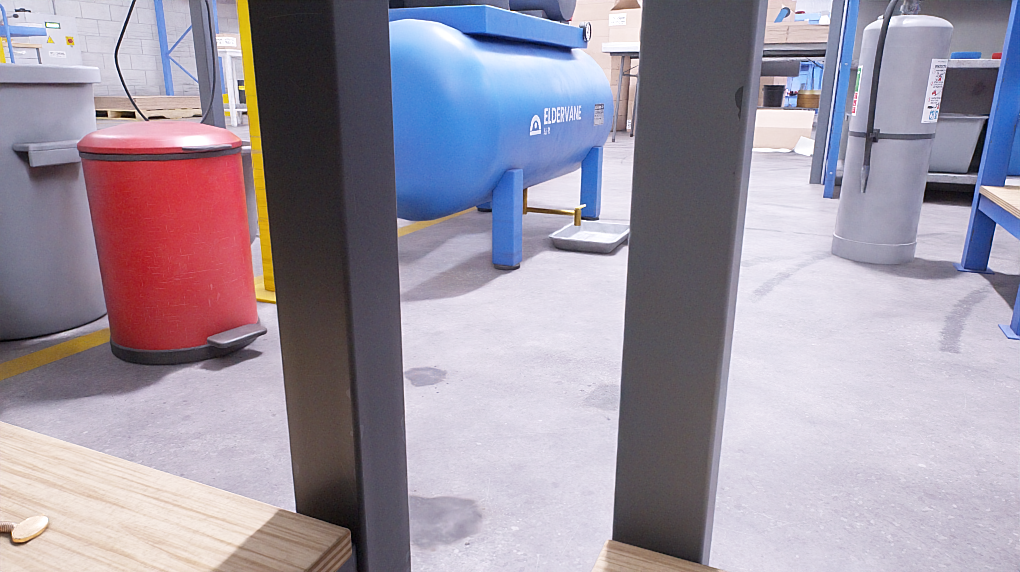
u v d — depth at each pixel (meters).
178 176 1.072
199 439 0.904
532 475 0.825
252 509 0.393
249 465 0.843
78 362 1.150
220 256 1.146
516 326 1.331
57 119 1.201
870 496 0.786
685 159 0.313
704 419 0.341
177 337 1.133
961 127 2.660
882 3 2.986
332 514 0.395
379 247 0.369
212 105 2.170
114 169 1.051
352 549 0.389
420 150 1.520
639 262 0.334
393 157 0.371
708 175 0.310
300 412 0.384
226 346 1.123
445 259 1.835
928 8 2.925
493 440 0.905
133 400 1.014
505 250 1.717
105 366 1.134
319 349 0.366
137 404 1.001
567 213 2.031
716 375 0.333
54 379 1.084
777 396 1.038
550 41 1.934
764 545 0.702
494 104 1.517
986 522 0.741
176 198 1.078
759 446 0.894
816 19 12.783
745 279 1.662
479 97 1.498
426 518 0.742
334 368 0.365
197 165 1.087
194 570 0.343
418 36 1.506
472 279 1.649
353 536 0.392
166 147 1.051
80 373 1.106
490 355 1.189
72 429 0.928
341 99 0.325
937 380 1.097
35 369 1.121
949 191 3.067
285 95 0.332
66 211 1.245
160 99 8.593
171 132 1.079
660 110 0.311
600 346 1.232
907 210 1.773
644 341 0.343
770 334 1.296
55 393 1.035
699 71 0.300
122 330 1.138
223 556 0.354
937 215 2.497
